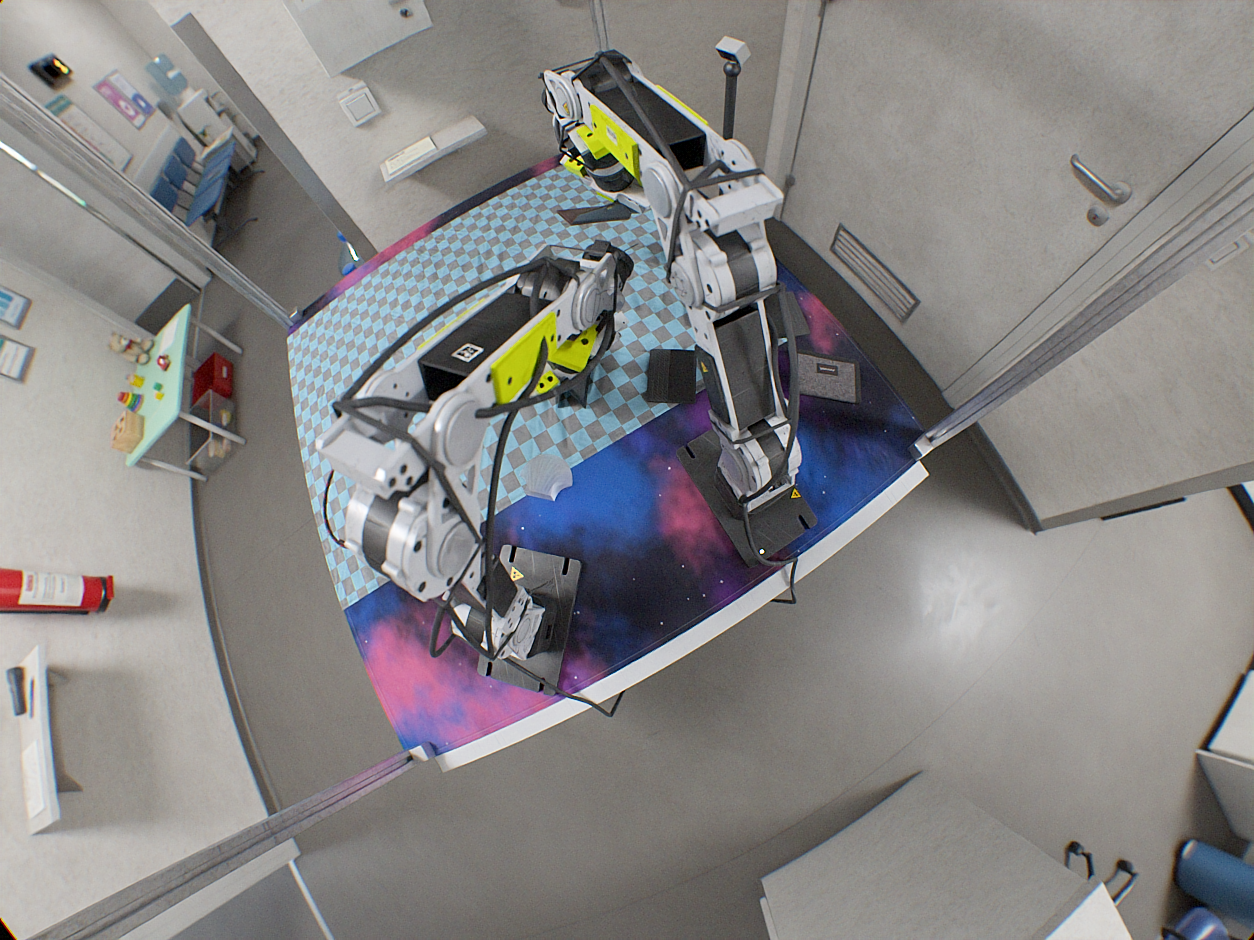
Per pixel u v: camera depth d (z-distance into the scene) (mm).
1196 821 700
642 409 680
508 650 453
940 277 1178
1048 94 516
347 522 245
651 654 571
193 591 1402
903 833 843
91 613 860
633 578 604
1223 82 248
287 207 2491
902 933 538
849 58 898
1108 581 1127
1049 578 1186
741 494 532
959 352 1278
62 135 255
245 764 1165
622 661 569
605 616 591
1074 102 479
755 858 1035
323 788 1201
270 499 1633
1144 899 653
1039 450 1096
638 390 691
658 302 741
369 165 856
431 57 695
